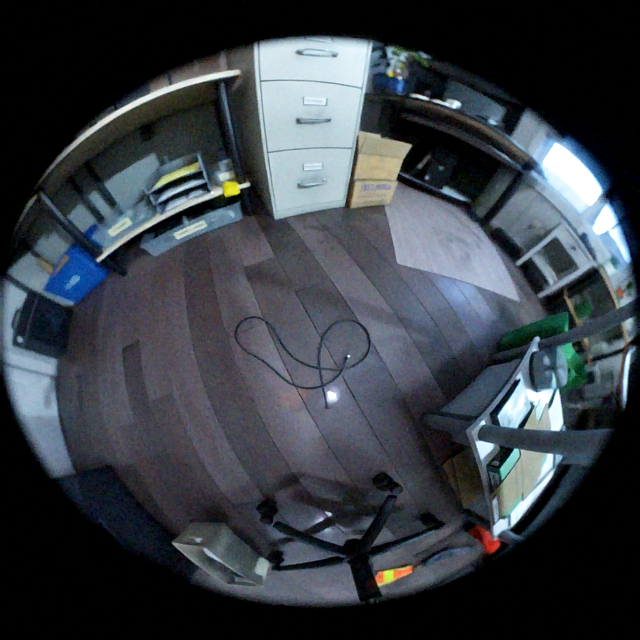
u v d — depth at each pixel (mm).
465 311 561
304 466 355
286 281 572
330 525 259
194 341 478
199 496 269
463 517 206
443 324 534
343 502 303
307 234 672
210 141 494
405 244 680
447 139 627
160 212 460
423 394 441
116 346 442
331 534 238
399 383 455
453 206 968
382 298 561
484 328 536
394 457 365
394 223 744
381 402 433
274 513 252
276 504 292
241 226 694
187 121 290
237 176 499
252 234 668
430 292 584
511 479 113
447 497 277
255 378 448
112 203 416
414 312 546
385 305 551
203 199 515
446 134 576
